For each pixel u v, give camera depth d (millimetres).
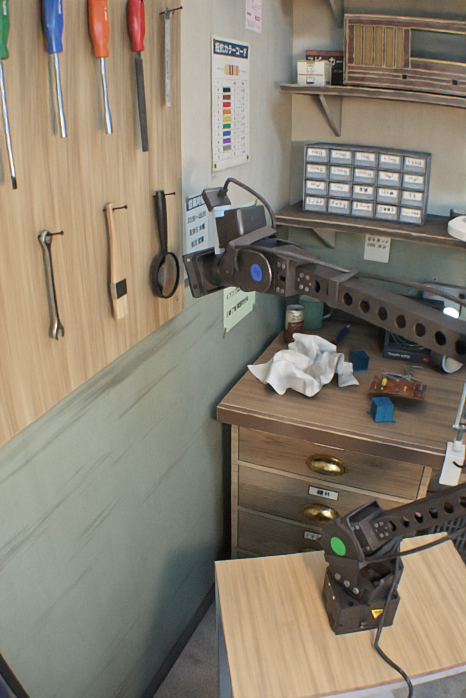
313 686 690
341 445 1183
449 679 1336
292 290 728
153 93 838
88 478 905
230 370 1445
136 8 700
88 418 879
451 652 723
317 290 710
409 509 659
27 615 782
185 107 973
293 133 1566
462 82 1139
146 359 1026
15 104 573
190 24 915
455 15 1229
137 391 1015
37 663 817
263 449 1322
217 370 1361
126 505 1044
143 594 1178
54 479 815
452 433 1163
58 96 601
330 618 795
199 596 1536
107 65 711
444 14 1241
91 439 897
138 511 1095
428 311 586
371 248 1623
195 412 1281
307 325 1662
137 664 1204
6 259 625
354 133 1497
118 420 968
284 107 1472
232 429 1332
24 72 570
